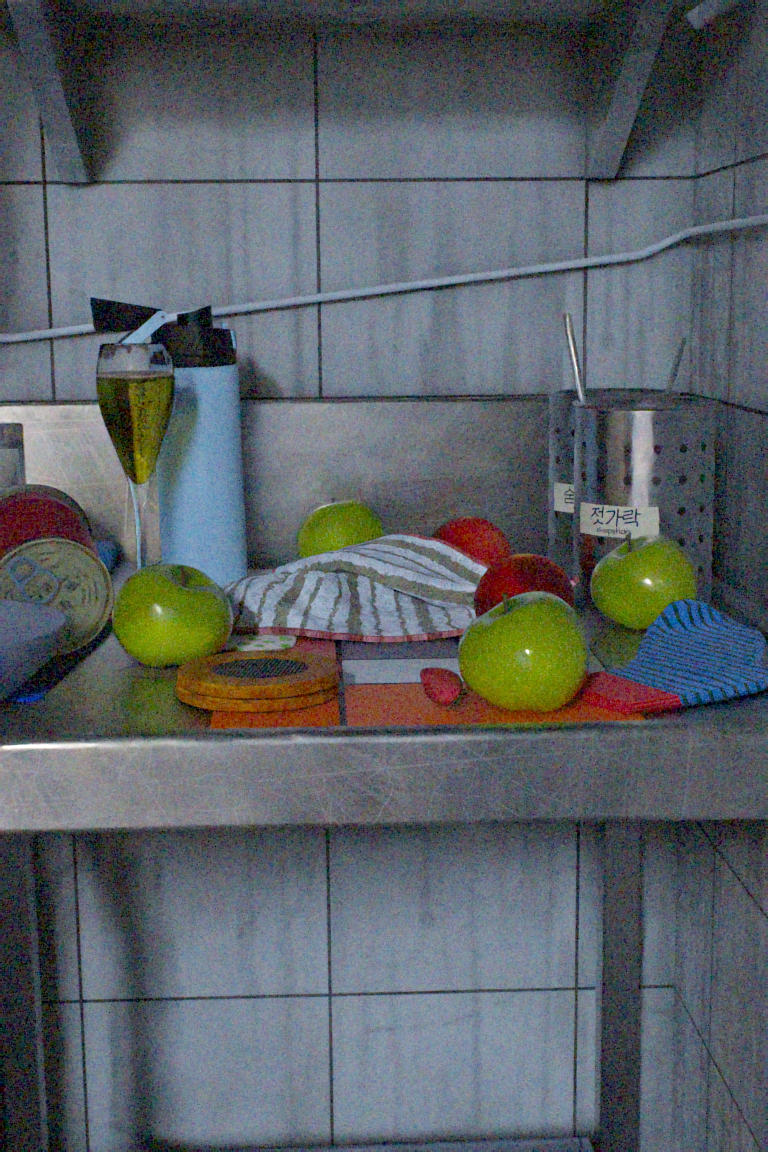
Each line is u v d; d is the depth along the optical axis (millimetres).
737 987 1427
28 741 895
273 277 1539
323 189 1526
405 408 1544
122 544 1557
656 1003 1686
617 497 1269
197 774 900
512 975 1674
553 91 1518
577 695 1006
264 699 977
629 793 911
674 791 912
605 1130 1624
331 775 903
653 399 1353
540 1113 1703
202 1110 1688
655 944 1674
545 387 1567
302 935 1658
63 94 1360
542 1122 1705
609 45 1398
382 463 1552
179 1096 1684
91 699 1026
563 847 1651
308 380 1557
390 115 1516
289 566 1322
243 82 1506
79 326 1526
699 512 1278
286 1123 1694
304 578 1241
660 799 913
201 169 1519
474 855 1649
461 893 1656
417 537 1320
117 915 1647
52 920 1645
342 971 1666
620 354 1564
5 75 1497
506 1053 1690
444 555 1301
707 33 1477
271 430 1543
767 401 1303
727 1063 1467
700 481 1274
